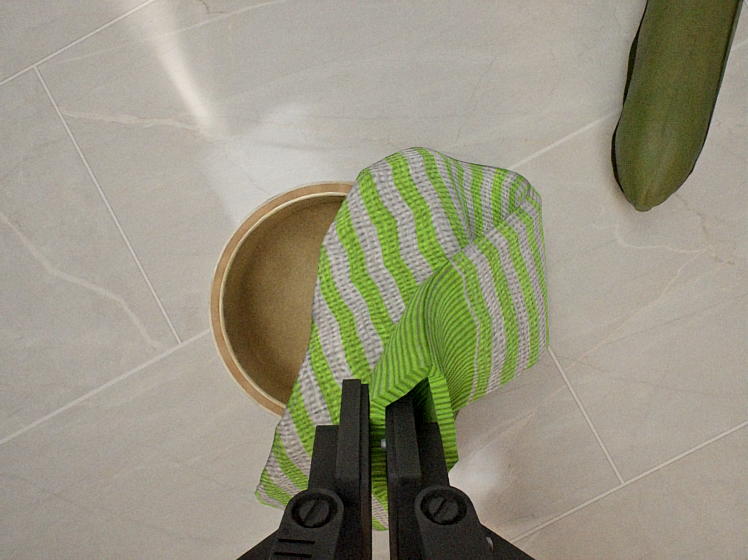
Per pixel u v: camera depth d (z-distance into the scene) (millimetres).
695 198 252
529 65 256
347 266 192
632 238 253
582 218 254
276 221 226
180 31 263
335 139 259
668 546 251
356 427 133
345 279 192
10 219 265
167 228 262
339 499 115
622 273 253
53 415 264
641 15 254
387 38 259
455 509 113
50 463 263
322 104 260
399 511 119
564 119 255
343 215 194
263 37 261
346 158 259
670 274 252
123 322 263
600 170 254
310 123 260
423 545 105
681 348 251
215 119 262
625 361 252
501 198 229
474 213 228
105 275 263
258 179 261
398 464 121
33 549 263
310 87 260
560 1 255
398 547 127
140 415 262
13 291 265
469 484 255
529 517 254
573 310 254
